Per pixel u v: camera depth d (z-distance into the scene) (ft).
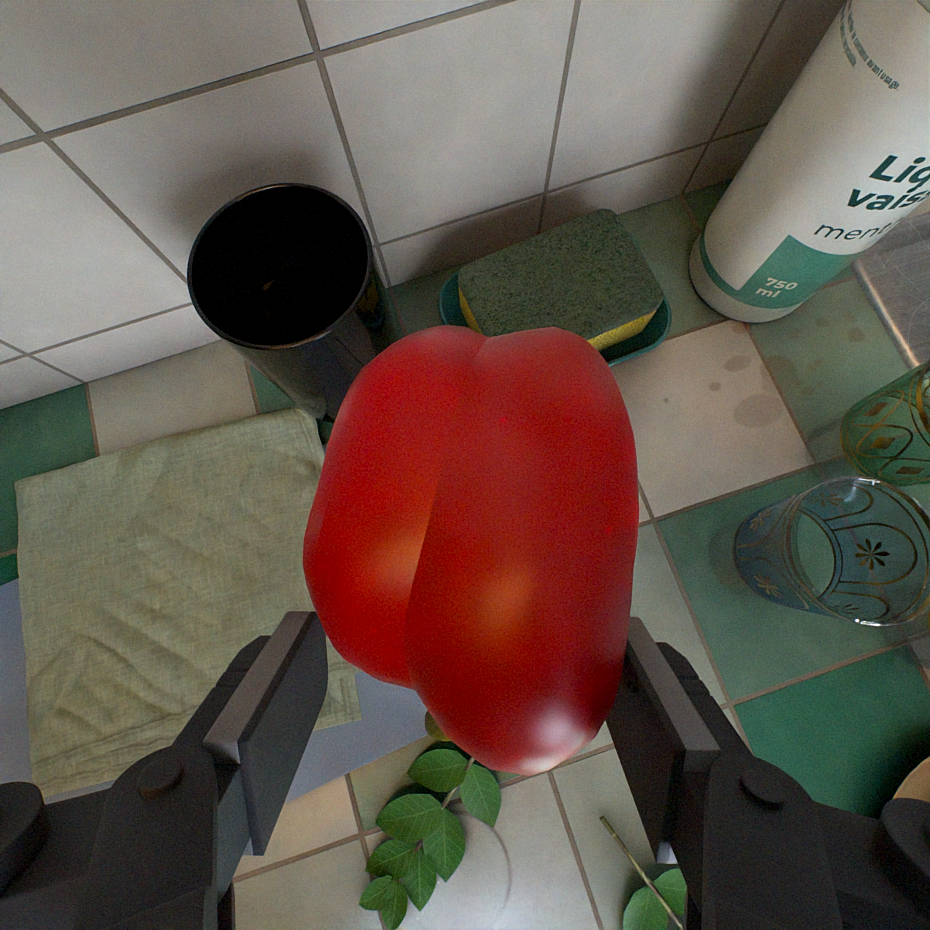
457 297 0.949
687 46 0.702
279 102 0.595
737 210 0.792
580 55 0.663
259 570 0.867
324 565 0.284
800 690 0.816
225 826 0.217
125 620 0.857
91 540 0.891
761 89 0.823
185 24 0.495
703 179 1.002
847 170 0.619
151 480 0.918
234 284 0.715
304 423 0.915
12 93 0.503
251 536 0.881
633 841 0.777
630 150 0.859
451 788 0.780
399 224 0.849
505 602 0.248
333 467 0.298
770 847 0.180
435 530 0.269
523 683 0.246
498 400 0.276
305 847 0.792
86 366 0.937
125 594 0.867
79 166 0.591
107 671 0.839
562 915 0.759
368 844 0.790
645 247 1.008
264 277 0.765
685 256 1.000
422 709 0.822
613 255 0.835
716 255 0.873
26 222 0.635
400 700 0.826
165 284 0.808
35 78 0.498
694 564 0.866
